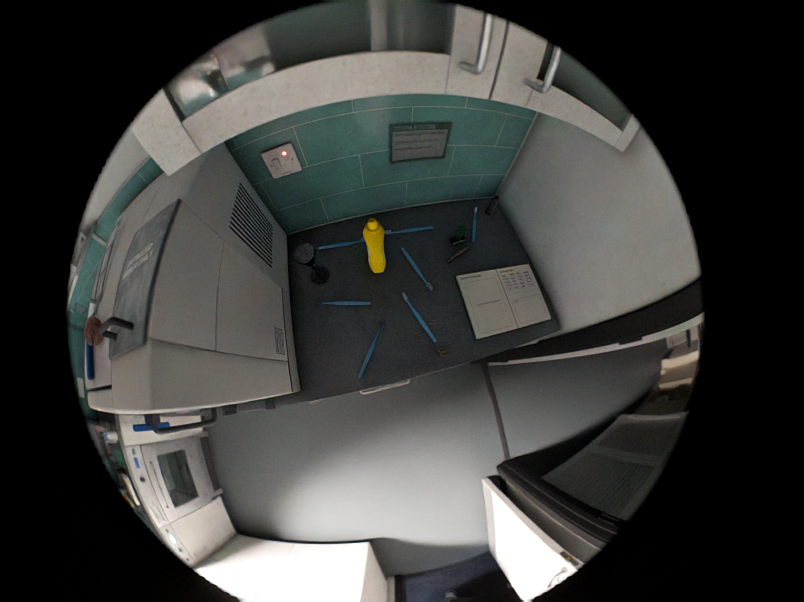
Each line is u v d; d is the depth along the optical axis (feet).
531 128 1.330
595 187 1.003
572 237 1.443
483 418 4.253
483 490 3.716
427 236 2.153
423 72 0.395
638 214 0.698
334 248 2.134
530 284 1.922
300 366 1.775
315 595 1.385
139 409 0.384
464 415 4.296
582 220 1.269
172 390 0.512
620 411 3.890
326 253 2.118
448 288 1.966
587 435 3.848
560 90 0.352
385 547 3.314
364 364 1.743
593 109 0.365
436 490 3.793
